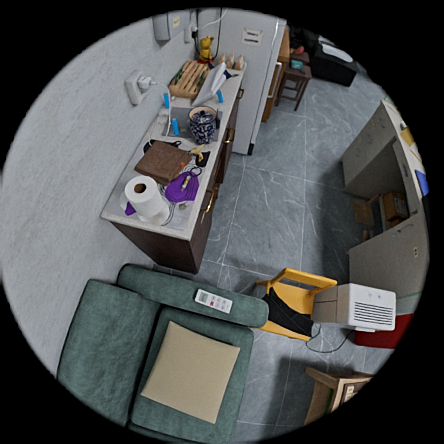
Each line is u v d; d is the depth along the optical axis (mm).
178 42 839
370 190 1624
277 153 1908
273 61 1073
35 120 332
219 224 1574
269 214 1624
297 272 915
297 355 1201
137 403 758
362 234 1574
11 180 317
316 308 1106
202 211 845
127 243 901
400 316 892
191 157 754
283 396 1096
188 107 885
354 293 846
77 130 462
